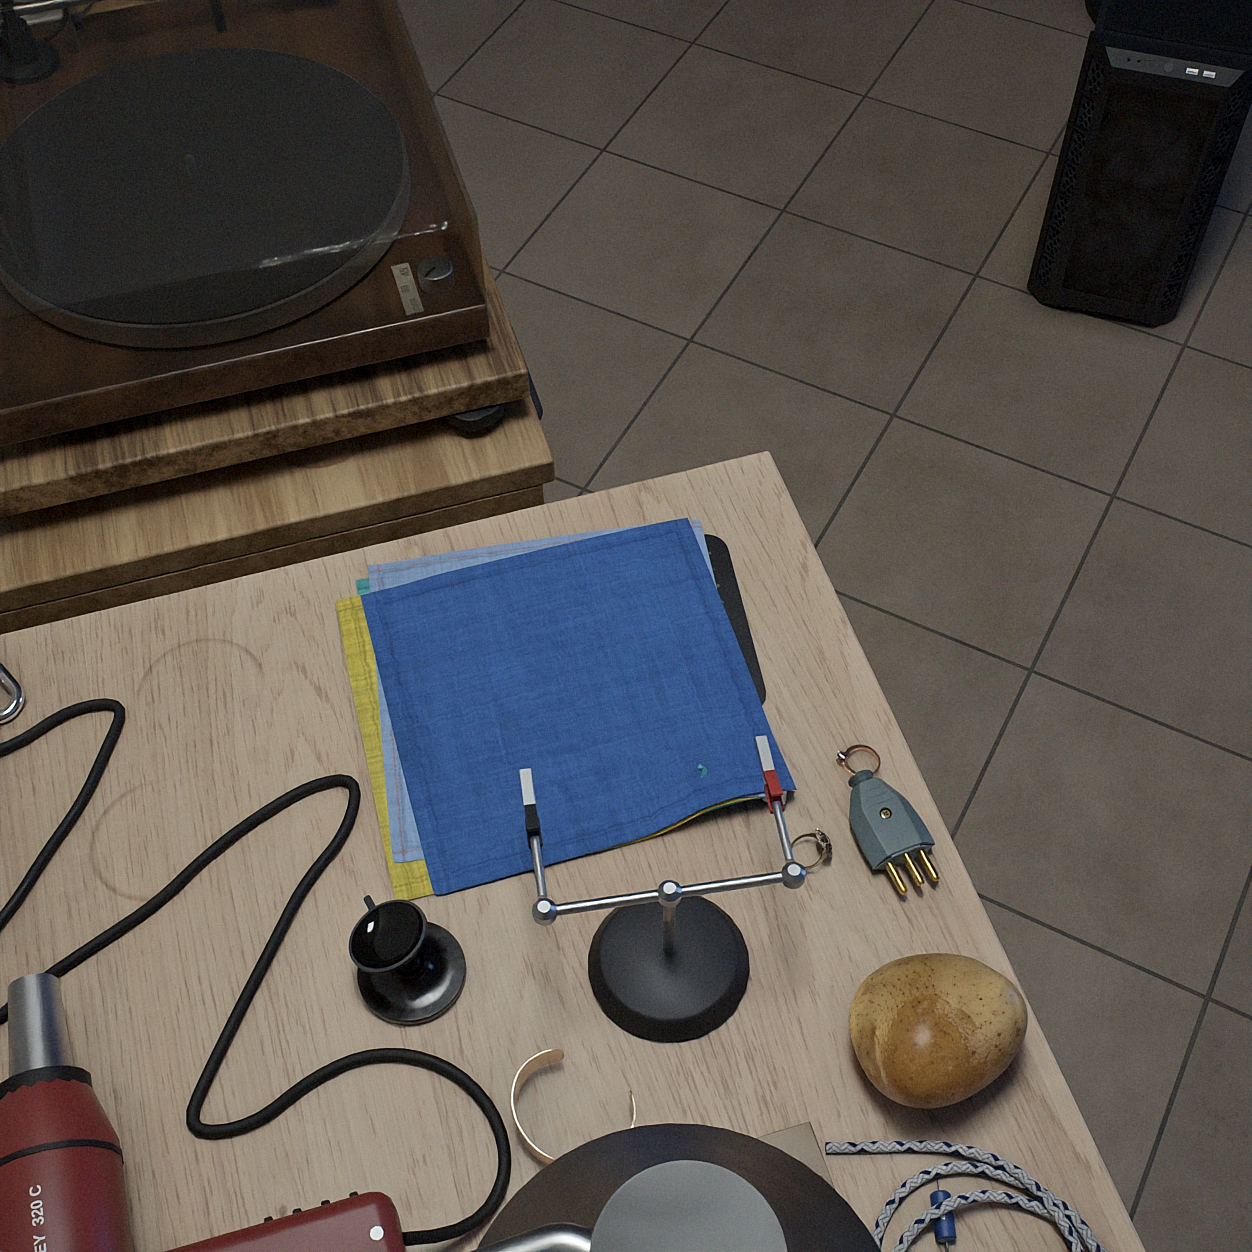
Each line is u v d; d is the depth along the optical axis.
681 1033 0.824
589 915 0.870
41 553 1.120
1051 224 2.243
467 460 1.163
